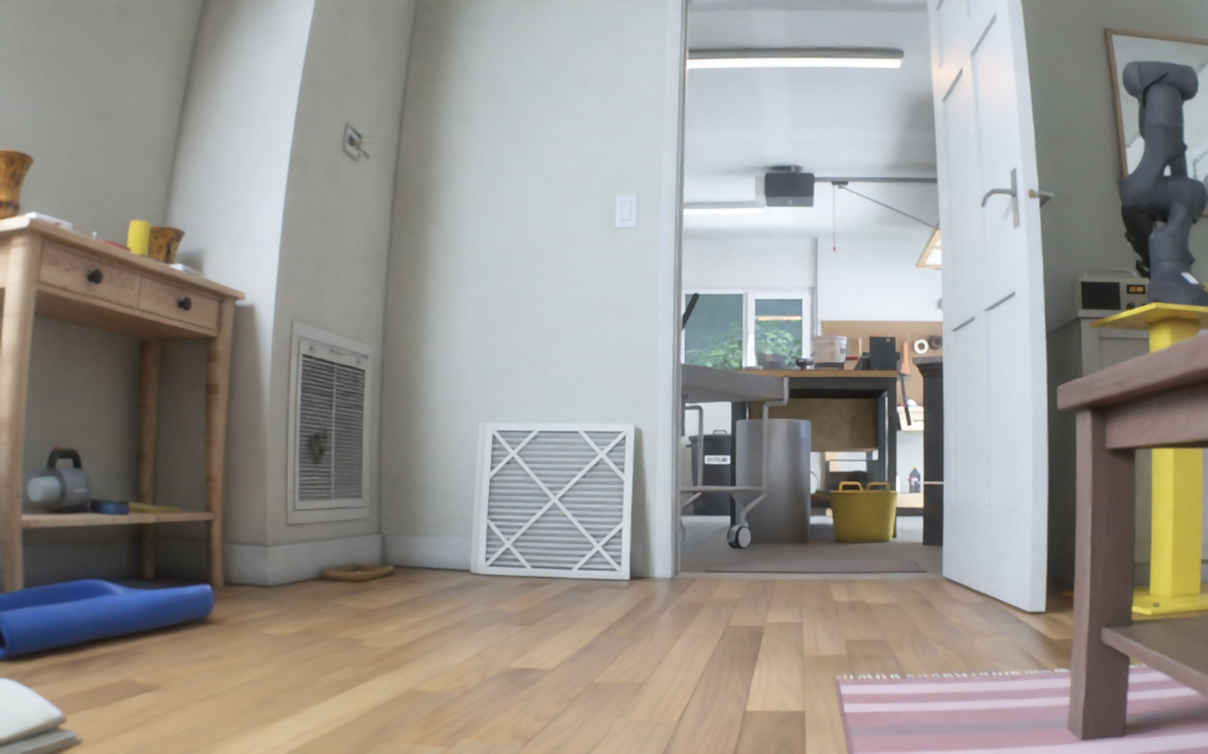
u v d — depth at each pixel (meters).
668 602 2.527
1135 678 1.414
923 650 1.801
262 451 2.448
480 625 2.029
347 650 1.633
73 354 2.109
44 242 1.603
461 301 3.266
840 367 5.443
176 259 2.505
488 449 3.170
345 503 2.929
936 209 7.761
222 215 2.504
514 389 3.234
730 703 1.377
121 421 2.339
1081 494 1.139
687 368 4.107
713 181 7.108
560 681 1.497
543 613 2.257
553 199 3.273
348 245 2.945
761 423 4.927
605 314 3.235
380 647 1.691
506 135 3.299
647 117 3.276
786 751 1.120
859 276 8.789
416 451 3.238
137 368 2.418
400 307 3.277
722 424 8.762
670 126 3.255
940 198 3.170
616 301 3.236
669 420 3.189
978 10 2.595
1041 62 3.220
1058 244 3.173
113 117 2.197
